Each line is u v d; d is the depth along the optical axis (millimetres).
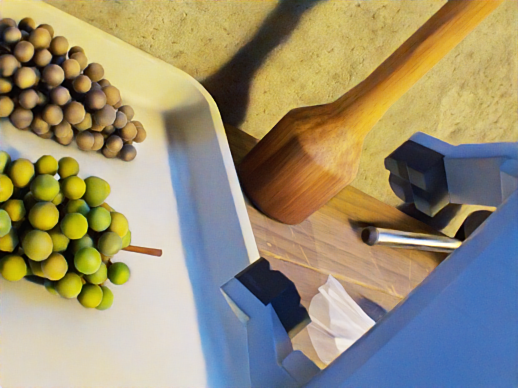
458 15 400
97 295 277
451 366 100
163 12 471
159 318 332
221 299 369
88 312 298
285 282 143
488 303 107
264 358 126
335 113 459
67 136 359
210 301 370
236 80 544
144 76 457
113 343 297
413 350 106
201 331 349
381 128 636
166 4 466
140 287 338
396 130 644
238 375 334
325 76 563
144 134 396
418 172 157
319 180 462
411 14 525
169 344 324
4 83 318
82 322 291
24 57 315
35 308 276
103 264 278
